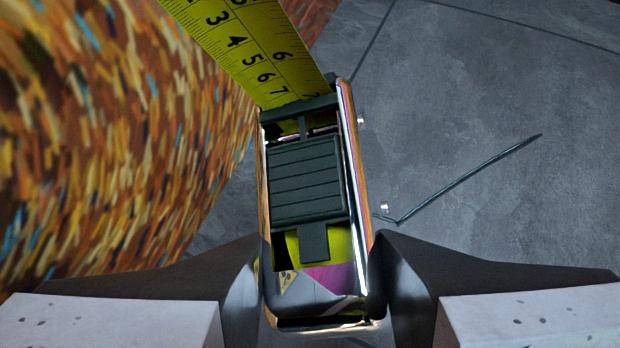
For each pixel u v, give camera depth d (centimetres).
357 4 38.9
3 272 16.5
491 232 26.6
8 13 13.2
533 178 27.8
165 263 28.2
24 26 14.0
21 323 5.6
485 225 26.9
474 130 30.4
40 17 14.5
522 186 27.7
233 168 32.3
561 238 25.5
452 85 32.6
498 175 28.4
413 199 28.7
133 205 23.3
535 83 31.3
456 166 29.3
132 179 22.5
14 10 13.4
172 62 22.2
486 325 5.4
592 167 27.2
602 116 28.9
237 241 11.0
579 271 6.9
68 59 16.3
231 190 31.7
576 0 34.8
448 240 26.9
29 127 15.7
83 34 16.6
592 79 30.5
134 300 6.3
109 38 17.9
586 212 25.9
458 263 8.0
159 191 25.1
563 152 28.2
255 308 9.8
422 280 7.1
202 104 26.0
